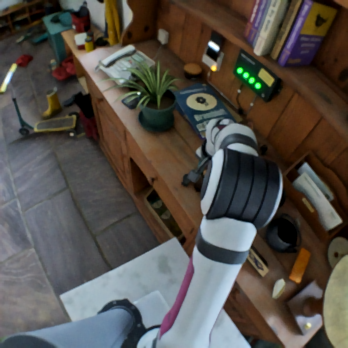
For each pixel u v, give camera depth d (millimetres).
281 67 537
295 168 792
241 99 940
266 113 858
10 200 1529
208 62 962
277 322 575
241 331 942
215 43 871
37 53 2508
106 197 1641
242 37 597
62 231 1475
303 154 787
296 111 730
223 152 219
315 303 534
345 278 373
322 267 672
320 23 433
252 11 522
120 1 1427
